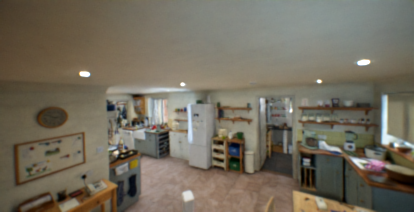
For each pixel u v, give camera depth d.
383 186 1.734
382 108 2.578
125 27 0.444
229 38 0.549
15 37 0.493
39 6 0.335
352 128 2.978
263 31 0.496
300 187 2.983
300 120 3.353
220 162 4.017
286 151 5.010
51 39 0.517
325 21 0.439
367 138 2.869
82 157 2.093
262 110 4.271
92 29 0.451
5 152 1.530
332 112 3.080
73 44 0.568
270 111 5.132
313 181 3.000
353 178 2.278
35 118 1.715
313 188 2.920
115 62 0.864
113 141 5.462
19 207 1.572
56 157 1.859
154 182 3.492
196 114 4.073
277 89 3.632
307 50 0.725
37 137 1.726
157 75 1.401
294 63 1.020
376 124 2.749
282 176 3.608
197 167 4.181
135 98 6.042
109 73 1.225
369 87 2.841
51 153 1.820
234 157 4.176
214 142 4.393
